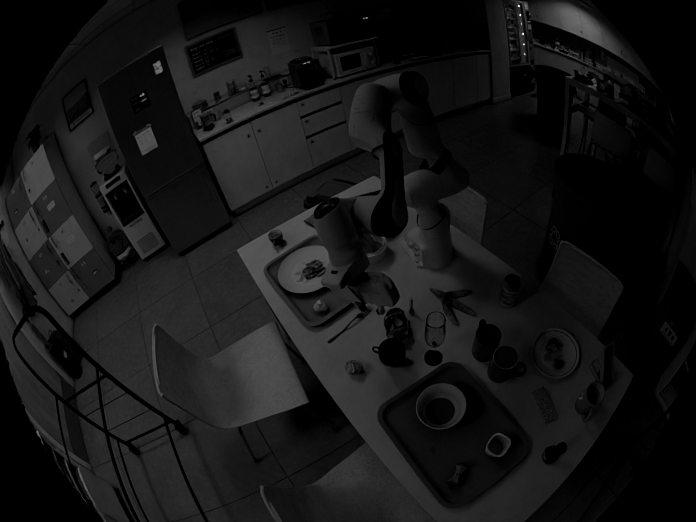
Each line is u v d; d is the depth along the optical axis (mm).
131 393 1287
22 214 1560
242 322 2179
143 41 1921
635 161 2768
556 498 993
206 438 1610
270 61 2850
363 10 2946
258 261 1447
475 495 651
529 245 2196
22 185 1427
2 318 909
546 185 2637
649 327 1339
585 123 2207
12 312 1194
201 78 2562
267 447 1552
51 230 1936
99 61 1707
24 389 923
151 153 2130
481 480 692
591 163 1591
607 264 1487
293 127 2839
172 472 1437
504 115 3770
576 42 3684
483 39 3427
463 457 757
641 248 1903
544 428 745
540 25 4177
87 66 1626
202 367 1439
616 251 1284
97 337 2292
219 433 1630
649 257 1816
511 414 811
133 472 1402
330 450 1506
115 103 1693
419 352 1025
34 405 989
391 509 920
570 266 1157
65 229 2056
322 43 2671
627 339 1472
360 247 798
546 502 1003
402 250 1343
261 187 3008
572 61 3783
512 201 2553
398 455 806
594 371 793
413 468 752
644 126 1331
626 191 1399
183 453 1537
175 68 2334
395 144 768
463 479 709
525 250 2172
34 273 1907
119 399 1826
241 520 1230
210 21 2189
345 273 778
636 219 2128
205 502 1304
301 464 1466
